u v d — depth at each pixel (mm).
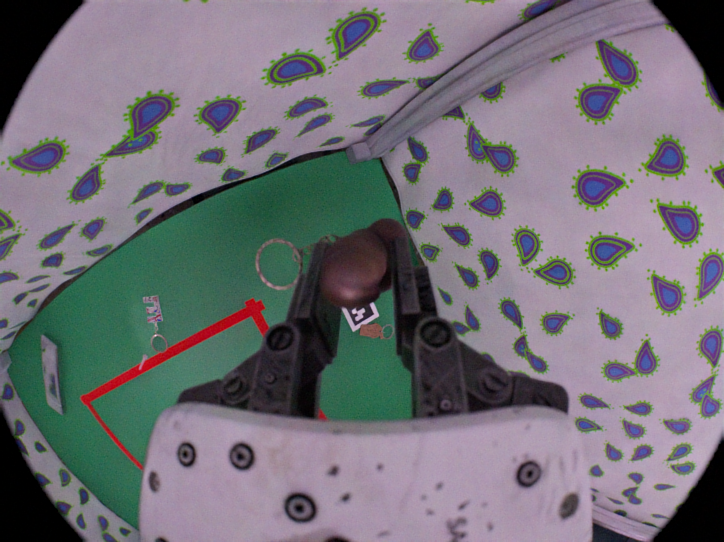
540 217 219
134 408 238
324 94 195
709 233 52
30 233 57
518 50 121
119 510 151
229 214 314
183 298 289
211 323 308
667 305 110
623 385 166
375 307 424
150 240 261
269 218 341
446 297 446
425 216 386
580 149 150
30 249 65
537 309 274
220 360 314
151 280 264
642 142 91
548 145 179
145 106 85
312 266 88
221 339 315
